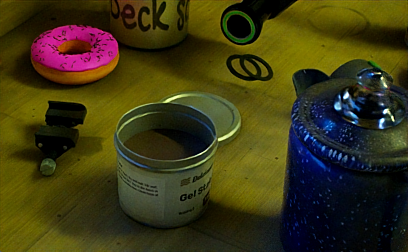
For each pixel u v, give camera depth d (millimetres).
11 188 885
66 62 1017
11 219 847
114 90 1032
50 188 886
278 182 904
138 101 1015
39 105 1004
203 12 1192
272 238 836
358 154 695
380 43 1140
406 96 767
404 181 706
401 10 1217
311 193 735
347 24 1178
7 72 1058
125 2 1072
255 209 869
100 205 868
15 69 1064
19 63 1075
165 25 1085
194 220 851
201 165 812
